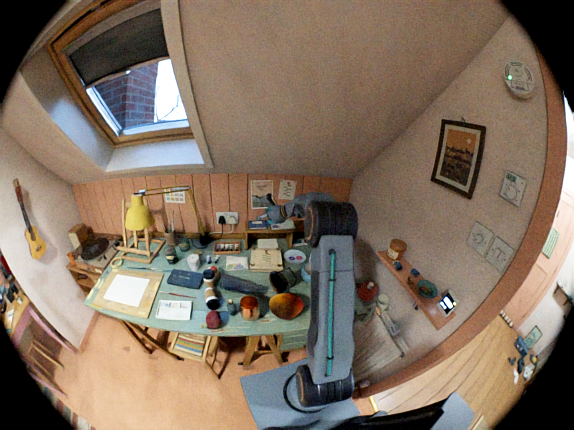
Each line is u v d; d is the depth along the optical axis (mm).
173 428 317
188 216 1107
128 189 924
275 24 276
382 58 349
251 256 1015
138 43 295
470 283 339
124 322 598
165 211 1060
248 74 434
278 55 376
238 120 632
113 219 980
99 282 583
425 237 593
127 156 802
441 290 466
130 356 704
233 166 967
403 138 693
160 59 408
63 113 261
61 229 612
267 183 1109
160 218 1070
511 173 190
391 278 784
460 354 705
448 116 412
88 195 836
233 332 594
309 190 1182
